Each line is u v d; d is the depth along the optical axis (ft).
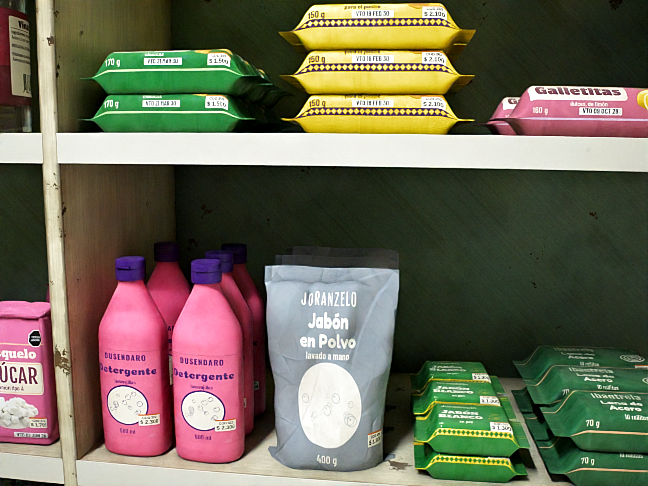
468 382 2.463
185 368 2.163
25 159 2.053
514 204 2.971
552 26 2.828
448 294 3.074
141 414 2.210
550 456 2.175
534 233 2.980
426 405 2.347
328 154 1.932
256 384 2.566
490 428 2.071
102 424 2.401
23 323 2.257
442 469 2.110
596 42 2.815
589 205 2.930
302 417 2.179
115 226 2.479
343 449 2.139
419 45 1.902
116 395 2.212
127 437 2.231
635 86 2.824
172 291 2.543
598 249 2.955
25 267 3.324
